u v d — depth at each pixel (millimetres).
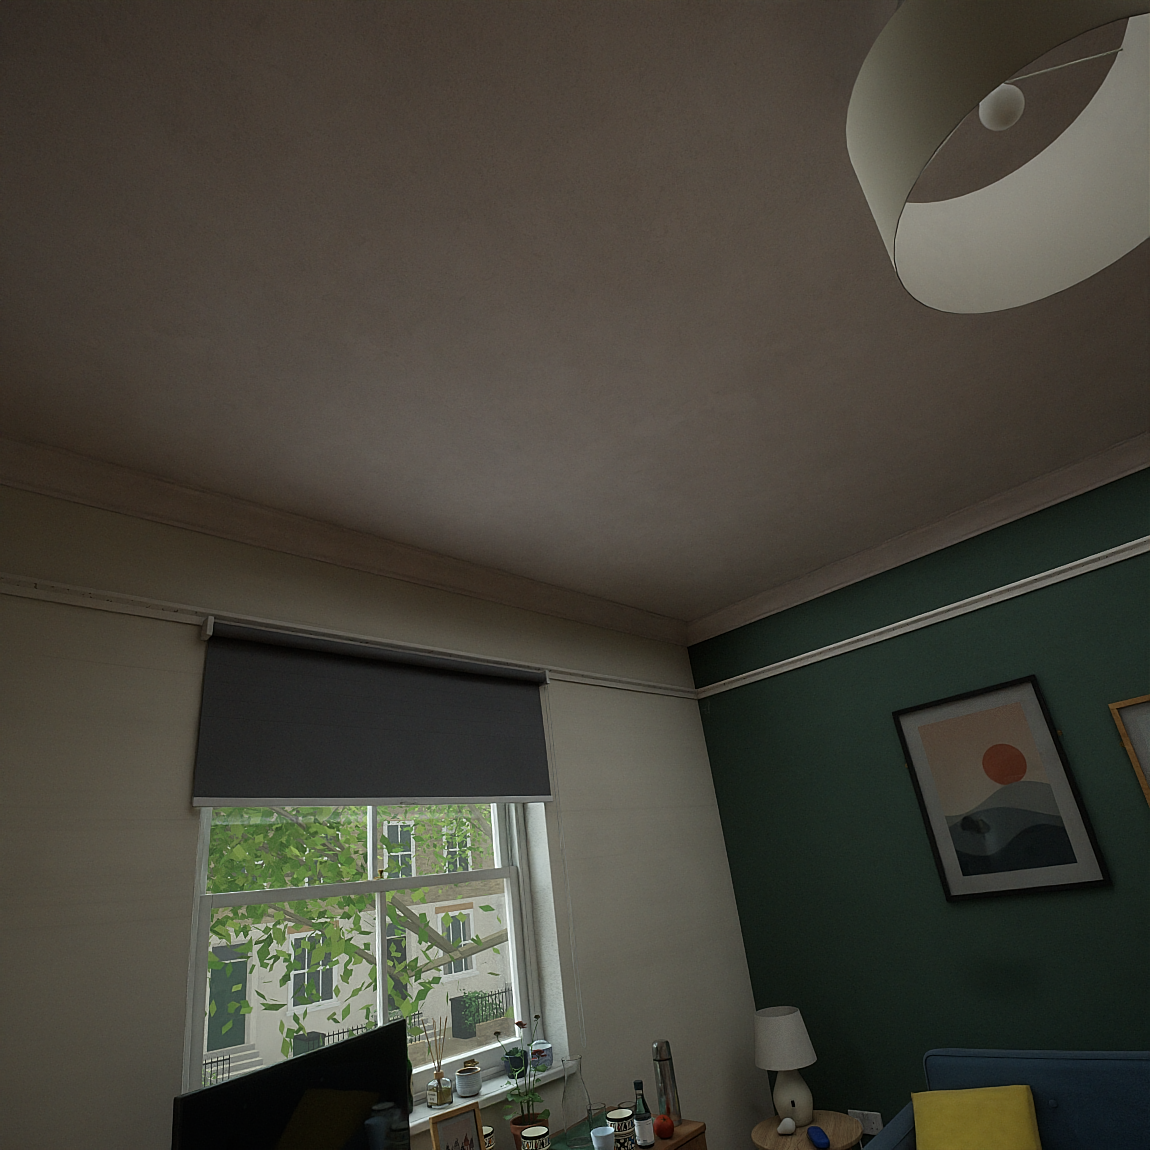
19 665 1601
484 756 2511
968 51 717
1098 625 2443
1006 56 678
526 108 1121
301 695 2096
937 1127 2083
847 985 2802
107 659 1752
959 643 2795
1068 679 2478
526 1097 1923
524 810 2720
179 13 916
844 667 3142
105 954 1503
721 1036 2839
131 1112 1414
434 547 2573
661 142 1205
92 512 1862
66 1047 1382
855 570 3174
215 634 1948
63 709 1636
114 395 1617
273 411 1753
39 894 1459
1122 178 919
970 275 1038
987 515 2789
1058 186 1002
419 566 2610
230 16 932
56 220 1179
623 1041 2466
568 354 1697
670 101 1136
